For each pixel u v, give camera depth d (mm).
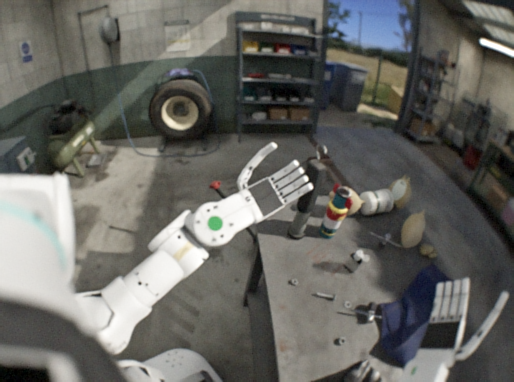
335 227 621
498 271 710
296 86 2799
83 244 1702
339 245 629
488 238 1062
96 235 1788
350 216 725
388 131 3325
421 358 154
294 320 459
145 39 2488
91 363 70
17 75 1805
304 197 590
